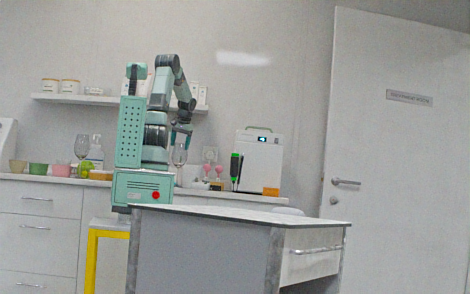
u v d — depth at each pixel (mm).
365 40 3330
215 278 1413
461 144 3421
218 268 1408
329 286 1702
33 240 3143
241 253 1377
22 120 3586
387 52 3343
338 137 3373
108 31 3535
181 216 1456
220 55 3544
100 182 3095
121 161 2580
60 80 3563
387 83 3361
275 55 3541
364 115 3370
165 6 3519
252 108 3571
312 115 3571
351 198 3410
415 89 3374
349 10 3307
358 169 3397
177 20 3527
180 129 3100
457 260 3486
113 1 3518
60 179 3095
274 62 3545
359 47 3331
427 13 3503
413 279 3479
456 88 3388
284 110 3570
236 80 3557
